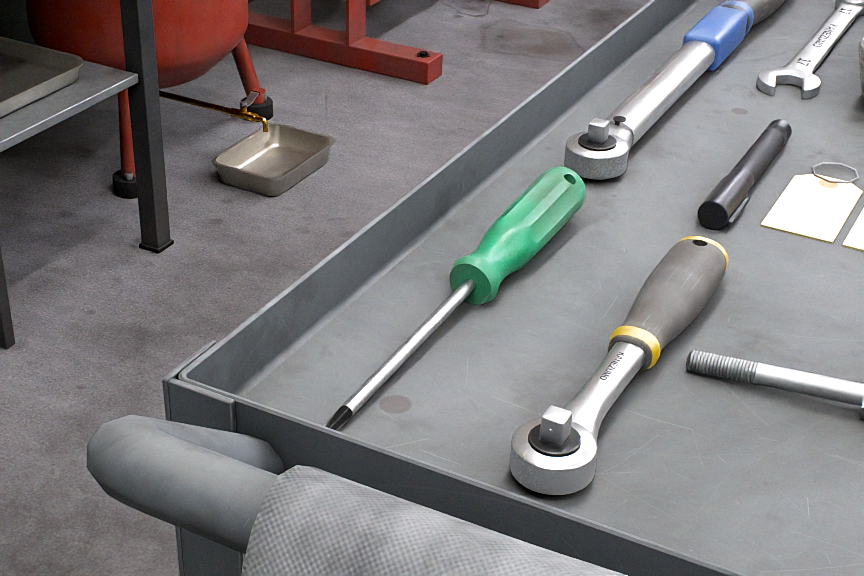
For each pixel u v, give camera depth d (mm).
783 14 1012
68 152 2591
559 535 471
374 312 633
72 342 2027
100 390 1924
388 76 2967
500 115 2801
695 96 870
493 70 3015
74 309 2107
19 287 2159
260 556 381
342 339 613
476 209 726
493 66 3035
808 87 871
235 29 2470
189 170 2539
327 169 2559
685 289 616
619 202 738
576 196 699
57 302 2123
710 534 505
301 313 605
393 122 2755
